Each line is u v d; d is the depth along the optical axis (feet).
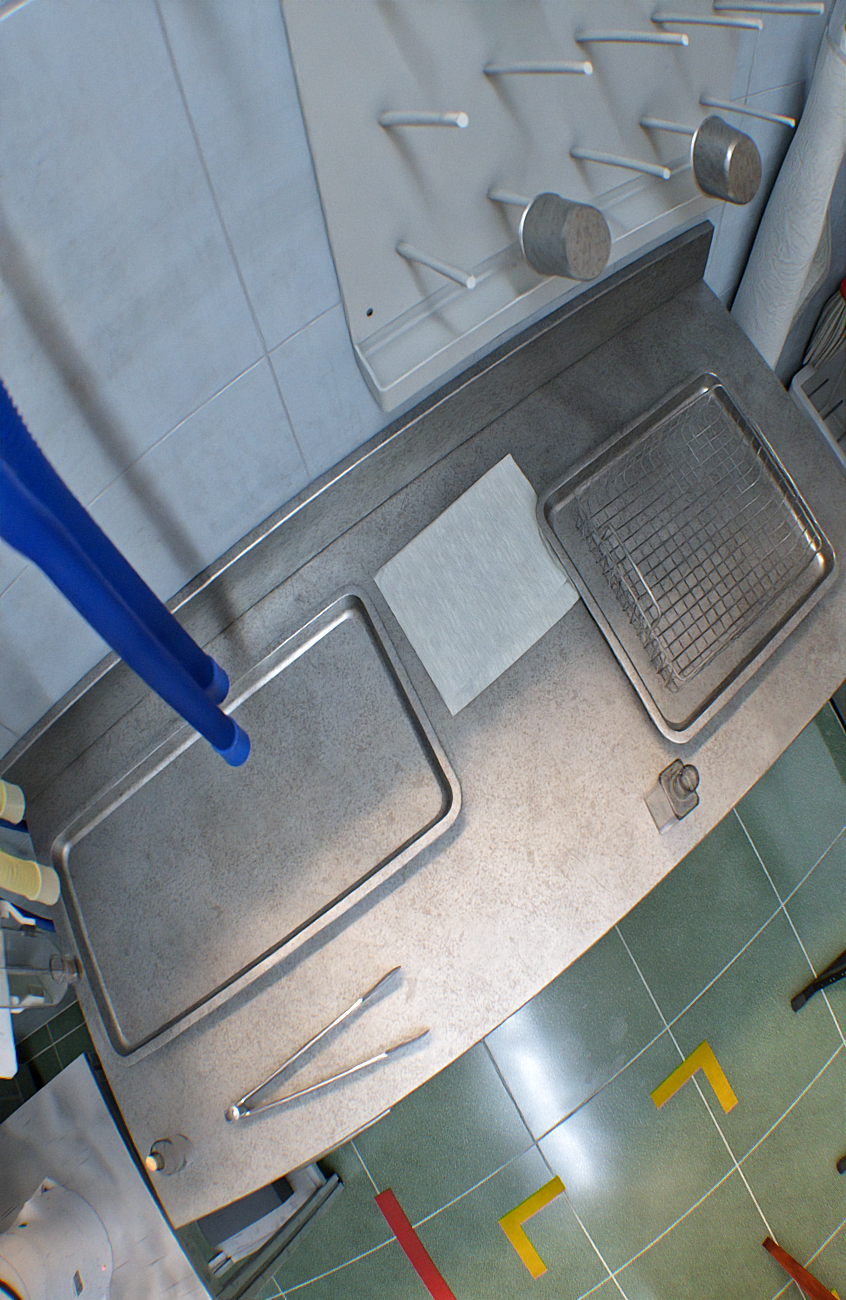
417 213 2.092
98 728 2.852
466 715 2.821
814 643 2.788
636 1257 4.438
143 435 2.066
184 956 2.597
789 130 2.871
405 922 2.607
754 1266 4.239
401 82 1.682
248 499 2.628
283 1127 2.392
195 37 1.250
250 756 2.822
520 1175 4.774
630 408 3.179
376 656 2.906
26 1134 2.474
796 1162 4.494
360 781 2.762
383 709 2.840
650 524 2.987
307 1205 3.942
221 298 1.911
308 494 2.785
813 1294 3.460
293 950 2.507
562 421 3.180
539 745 2.765
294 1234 3.518
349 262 2.076
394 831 2.697
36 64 1.023
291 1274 4.563
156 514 2.347
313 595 3.020
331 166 1.770
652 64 2.086
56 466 1.883
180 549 2.560
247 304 1.993
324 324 2.256
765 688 2.753
